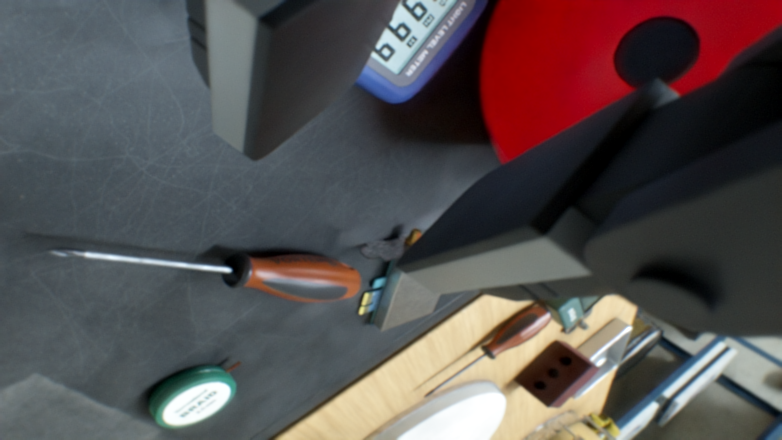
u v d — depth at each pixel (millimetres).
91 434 254
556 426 885
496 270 51
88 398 238
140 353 240
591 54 195
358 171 251
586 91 198
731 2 160
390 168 263
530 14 212
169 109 178
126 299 217
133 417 264
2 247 173
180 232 212
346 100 221
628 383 2637
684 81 173
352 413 414
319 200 248
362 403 414
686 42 171
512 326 475
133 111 172
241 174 212
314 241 263
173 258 218
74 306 204
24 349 202
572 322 530
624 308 721
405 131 253
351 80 75
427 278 66
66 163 169
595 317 661
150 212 198
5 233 171
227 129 64
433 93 248
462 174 302
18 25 140
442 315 400
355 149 241
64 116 160
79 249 176
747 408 2451
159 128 180
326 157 234
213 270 215
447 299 388
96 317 213
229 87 53
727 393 2515
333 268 254
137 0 153
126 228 197
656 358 2702
